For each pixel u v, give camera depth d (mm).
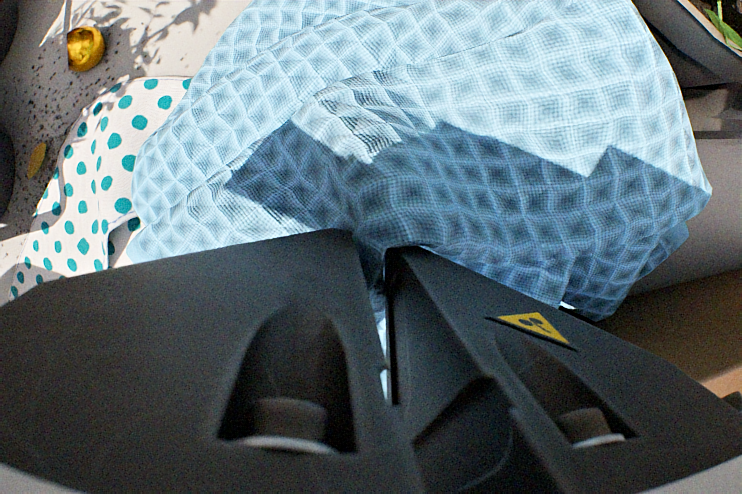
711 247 142
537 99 68
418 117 80
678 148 69
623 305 133
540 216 84
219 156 99
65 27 120
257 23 107
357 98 76
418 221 65
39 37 120
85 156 129
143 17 122
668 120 64
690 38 53
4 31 109
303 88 90
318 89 89
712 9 54
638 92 60
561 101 66
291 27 109
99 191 122
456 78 75
